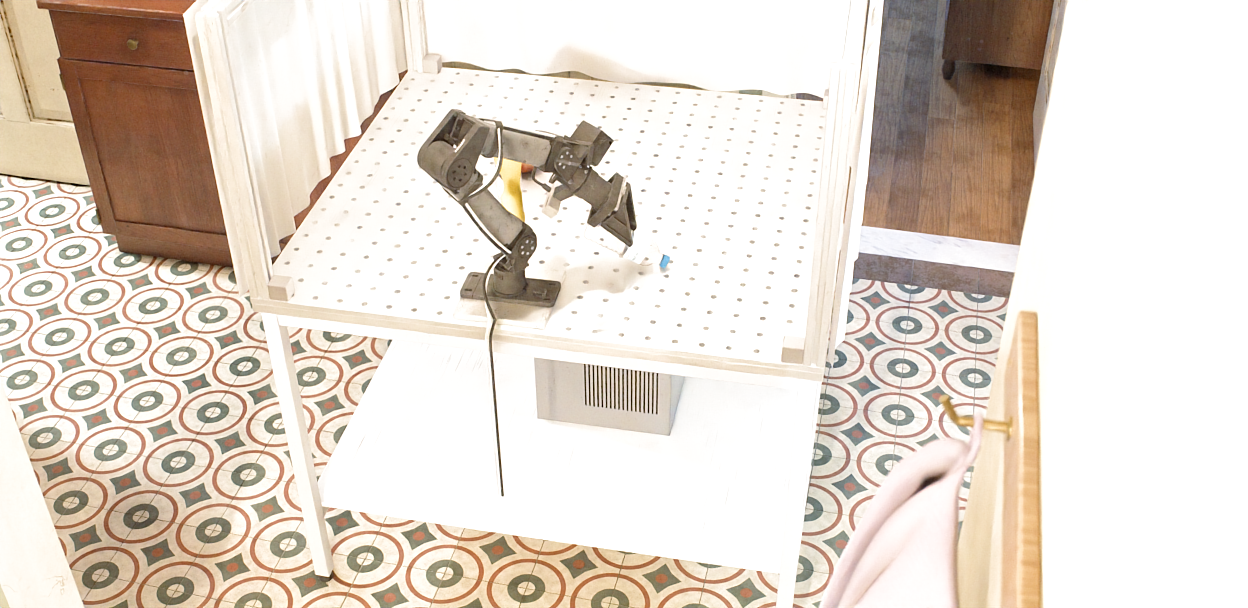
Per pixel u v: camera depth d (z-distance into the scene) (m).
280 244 4.030
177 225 4.091
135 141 3.934
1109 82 0.962
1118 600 0.693
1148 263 0.737
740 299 2.646
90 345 3.867
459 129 2.396
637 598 3.113
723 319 2.590
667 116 3.219
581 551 3.230
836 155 2.218
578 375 3.154
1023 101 4.993
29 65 4.308
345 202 2.928
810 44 3.229
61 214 4.423
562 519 2.997
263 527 3.295
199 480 3.425
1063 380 1.002
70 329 3.928
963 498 3.359
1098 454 0.813
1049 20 4.881
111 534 3.274
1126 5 0.925
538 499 3.046
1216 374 0.559
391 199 2.936
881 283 4.084
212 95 2.384
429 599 3.112
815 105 3.260
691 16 3.234
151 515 3.326
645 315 2.601
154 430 3.576
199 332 3.915
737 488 3.070
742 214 2.880
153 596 3.117
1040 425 1.097
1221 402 0.545
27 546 2.106
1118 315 0.809
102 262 4.200
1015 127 4.838
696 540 2.944
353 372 3.765
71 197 4.506
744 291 2.661
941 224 4.338
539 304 2.601
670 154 3.079
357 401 3.667
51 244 4.283
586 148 2.552
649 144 3.115
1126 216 0.825
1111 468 0.765
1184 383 0.614
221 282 4.110
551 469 3.123
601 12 3.262
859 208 2.668
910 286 4.072
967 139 4.769
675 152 3.086
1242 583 0.480
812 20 3.189
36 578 2.141
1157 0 0.806
